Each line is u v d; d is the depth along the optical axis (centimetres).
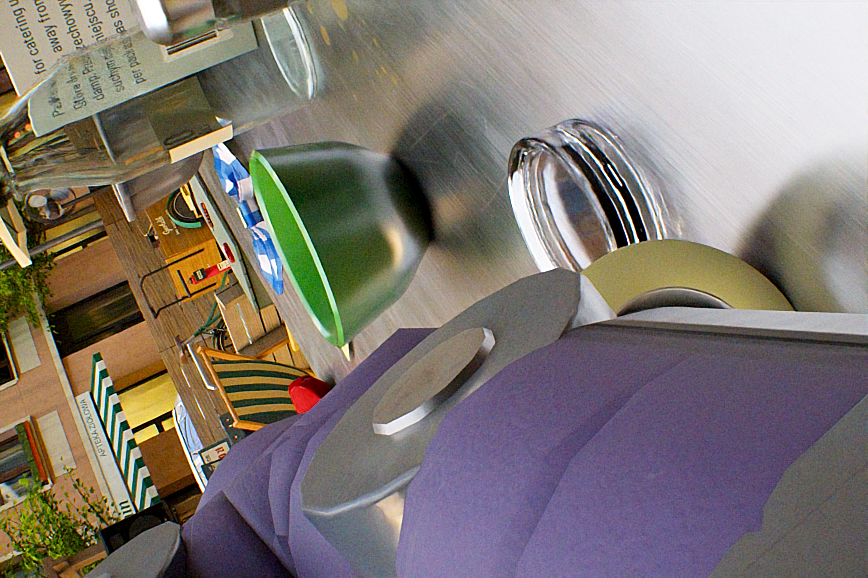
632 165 22.5
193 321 964.7
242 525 6.2
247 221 75.7
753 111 17.6
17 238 1102.3
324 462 5.4
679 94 19.5
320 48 42.3
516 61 25.6
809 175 16.9
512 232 31.2
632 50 20.4
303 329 86.5
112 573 6.6
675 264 19.1
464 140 31.5
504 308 5.5
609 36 20.9
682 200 21.2
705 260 19.2
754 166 18.3
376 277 36.6
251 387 516.4
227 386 510.2
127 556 6.7
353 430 5.5
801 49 15.6
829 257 17.3
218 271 827.5
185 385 916.8
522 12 24.1
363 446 5.2
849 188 16.0
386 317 53.4
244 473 6.6
